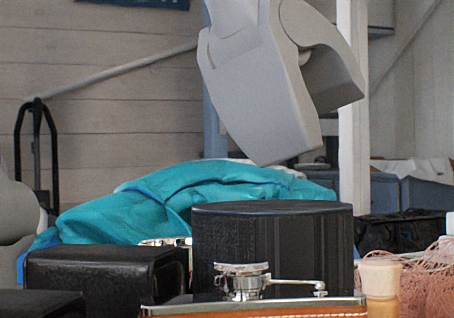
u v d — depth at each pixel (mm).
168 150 4919
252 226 407
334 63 676
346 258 426
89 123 4664
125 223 1090
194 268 438
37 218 796
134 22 4797
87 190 4662
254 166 1254
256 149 654
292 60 620
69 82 4523
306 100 623
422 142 4016
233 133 660
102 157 4706
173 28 4927
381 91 4264
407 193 3474
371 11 4026
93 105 4675
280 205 450
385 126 4246
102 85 4700
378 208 3615
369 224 2893
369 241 2865
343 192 3305
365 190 3282
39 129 4294
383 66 4185
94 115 4678
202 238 426
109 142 4726
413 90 4061
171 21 4919
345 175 3291
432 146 3957
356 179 3258
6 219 747
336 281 419
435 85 3927
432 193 3538
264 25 616
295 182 1273
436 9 3904
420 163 3541
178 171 1192
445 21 3856
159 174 1183
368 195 3290
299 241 406
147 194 1143
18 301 279
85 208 1092
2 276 744
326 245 413
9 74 4424
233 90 649
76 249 418
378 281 657
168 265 419
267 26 614
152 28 4856
